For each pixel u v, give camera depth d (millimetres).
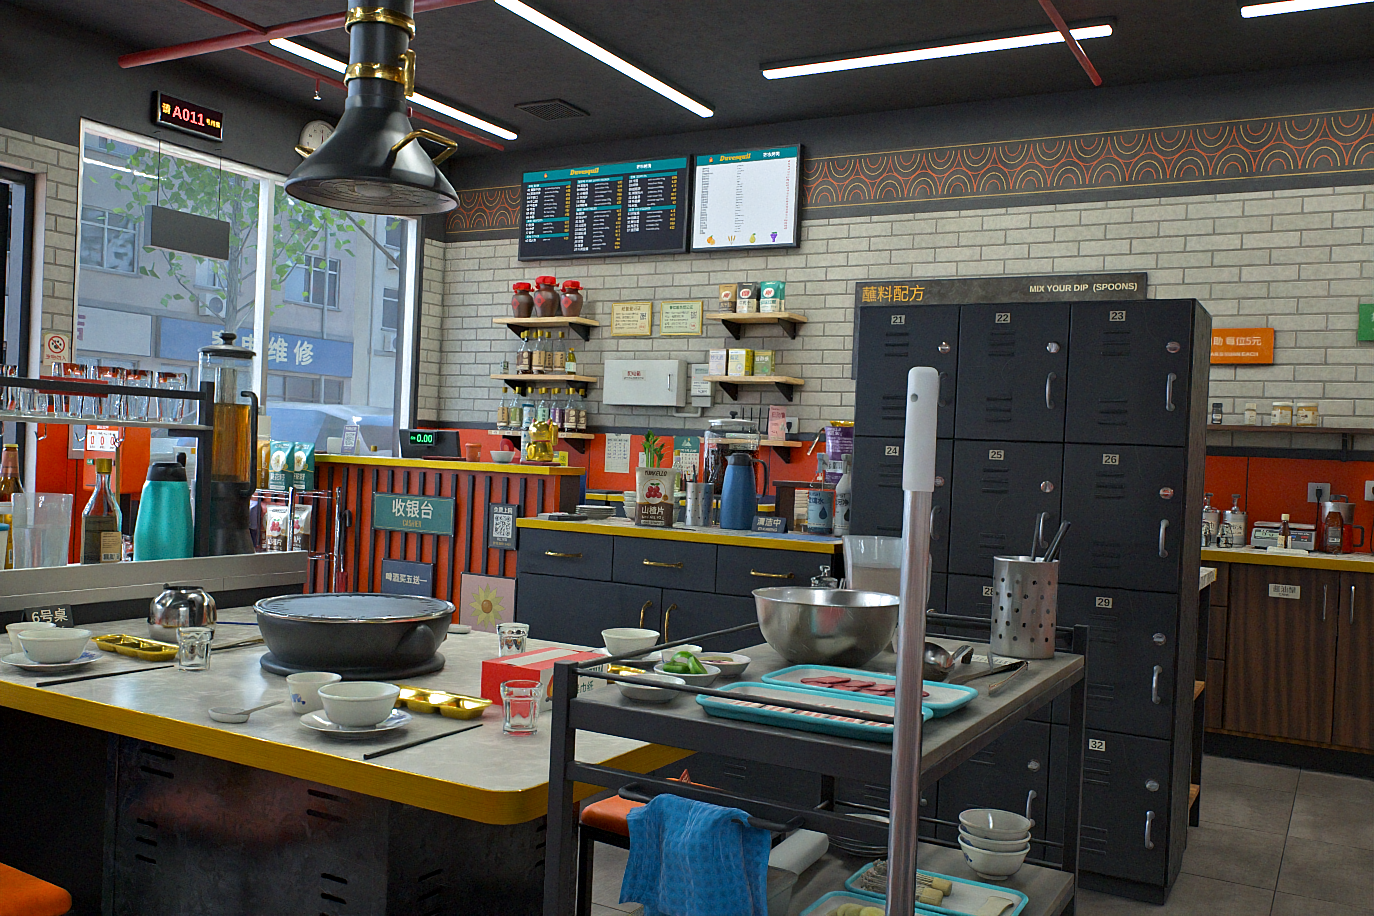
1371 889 3386
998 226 5984
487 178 7597
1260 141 5400
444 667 2143
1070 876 1890
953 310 3437
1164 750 3143
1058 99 5845
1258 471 5389
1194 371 3184
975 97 5984
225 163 6288
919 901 1725
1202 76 5520
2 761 2320
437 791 1434
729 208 6668
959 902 1745
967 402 3413
